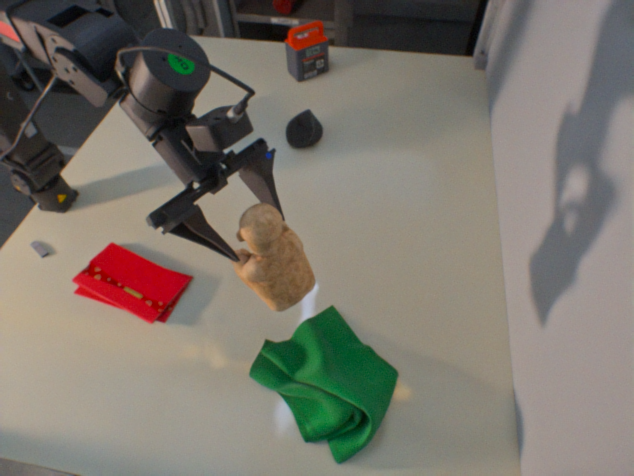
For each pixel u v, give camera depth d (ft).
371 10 5.528
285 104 3.216
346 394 1.728
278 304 1.596
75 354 2.038
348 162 2.814
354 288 2.229
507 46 2.832
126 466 1.740
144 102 1.292
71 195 2.604
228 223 2.515
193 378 1.956
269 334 2.081
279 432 1.807
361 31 5.854
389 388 1.845
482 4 7.101
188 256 2.376
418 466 1.719
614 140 1.329
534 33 2.286
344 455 1.705
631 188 1.204
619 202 1.255
